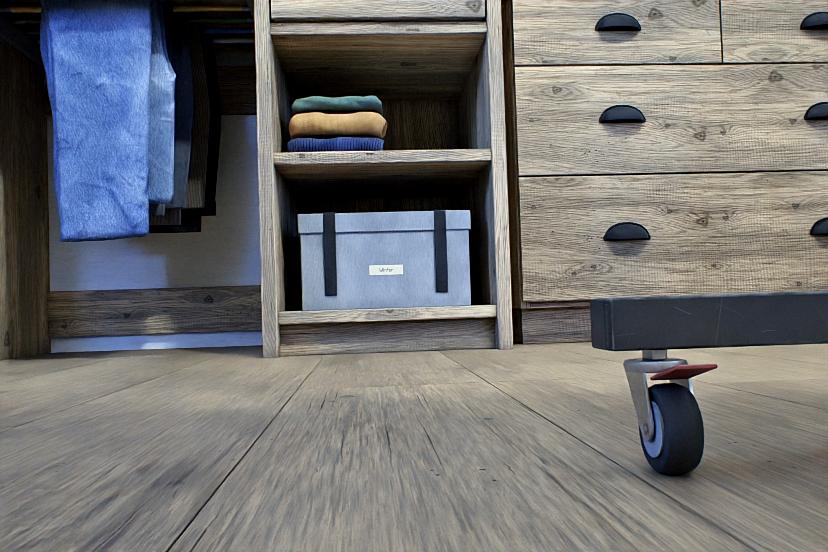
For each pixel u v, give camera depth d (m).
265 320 1.501
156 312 1.994
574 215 1.639
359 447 0.526
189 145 1.730
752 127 1.673
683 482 0.398
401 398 0.790
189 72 1.734
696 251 1.654
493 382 0.917
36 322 1.907
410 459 0.480
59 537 0.336
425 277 1.585
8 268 1.766
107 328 1.984
